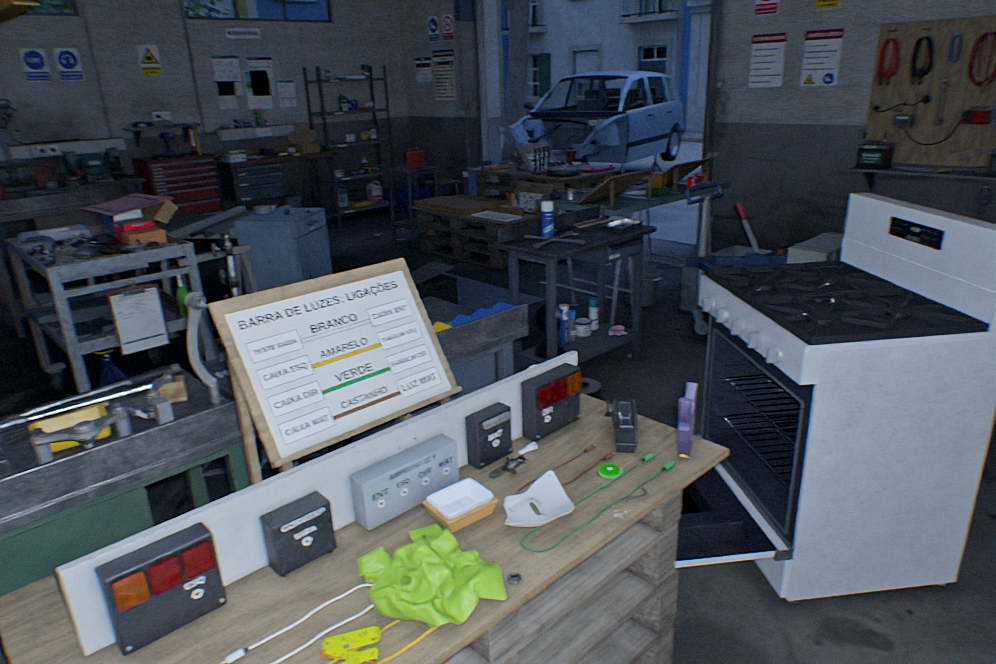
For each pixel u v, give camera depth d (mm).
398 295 1583
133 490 1592
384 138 9282
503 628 1288
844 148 5513
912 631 2132
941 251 2154
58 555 1512
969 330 1975
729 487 2508
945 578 2286
